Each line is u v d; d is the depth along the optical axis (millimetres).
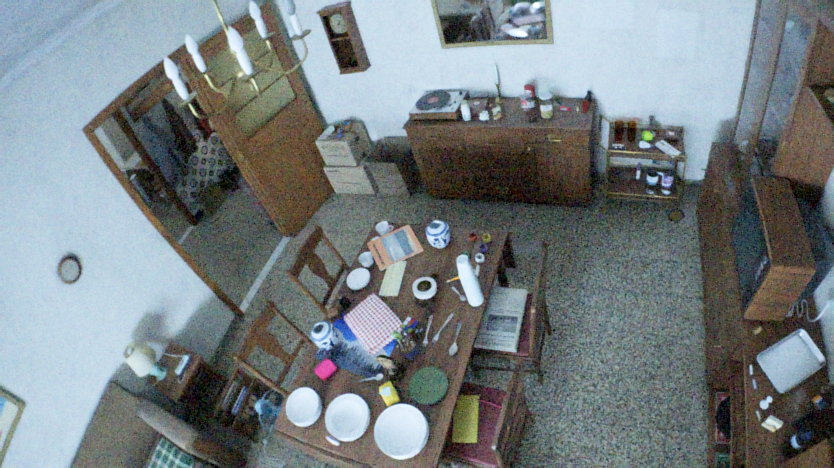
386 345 2021
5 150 1108
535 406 2474
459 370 1891
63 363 1530
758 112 2067
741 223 1975
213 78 2560
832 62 1318
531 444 2313
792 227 1620
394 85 3469
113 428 1743
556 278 3112
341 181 4008
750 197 1849
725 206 2340
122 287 2033
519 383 1864
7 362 1123
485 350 2291
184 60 2325
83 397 1645
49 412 1364
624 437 2265
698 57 2697
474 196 3690
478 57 3117
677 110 3076
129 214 2071
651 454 2168
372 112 3750
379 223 2542
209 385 2750
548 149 3125
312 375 1937
